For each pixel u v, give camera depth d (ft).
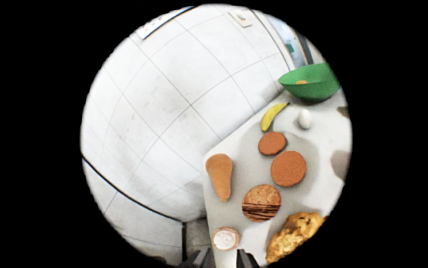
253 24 0.568
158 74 0.796
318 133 0.375
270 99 1.202
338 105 0.277
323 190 0.189
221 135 1.323
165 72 0.810
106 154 1.002
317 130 0.391
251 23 0.548
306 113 0.399
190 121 1.160
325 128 0.337
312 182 0.262
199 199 1.961
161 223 1.866
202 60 0.835
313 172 0.288
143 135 1.089
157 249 0.978
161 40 0.559
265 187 0.435
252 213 0.357
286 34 2.699
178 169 1.450
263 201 0.372
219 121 1.231
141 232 1.095
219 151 1.104
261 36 0.685
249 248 0.216
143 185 1.510
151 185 1.537
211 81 0.985
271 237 0.211
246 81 1.041
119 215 0.949
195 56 0.791
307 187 0.269
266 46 0.778
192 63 0.832
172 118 1.094
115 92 0.678
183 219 2.638
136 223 1.196
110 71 0.492
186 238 2.068
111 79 0.559
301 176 0.311
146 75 0.751
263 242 0.210
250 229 0.309
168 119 1.088
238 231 0.333
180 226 2.324
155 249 0.941
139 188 1.540
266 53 0.841
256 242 0.228
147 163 1.295
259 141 0.732
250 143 0.854
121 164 1.184
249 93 1.123
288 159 0.435
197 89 1.001
